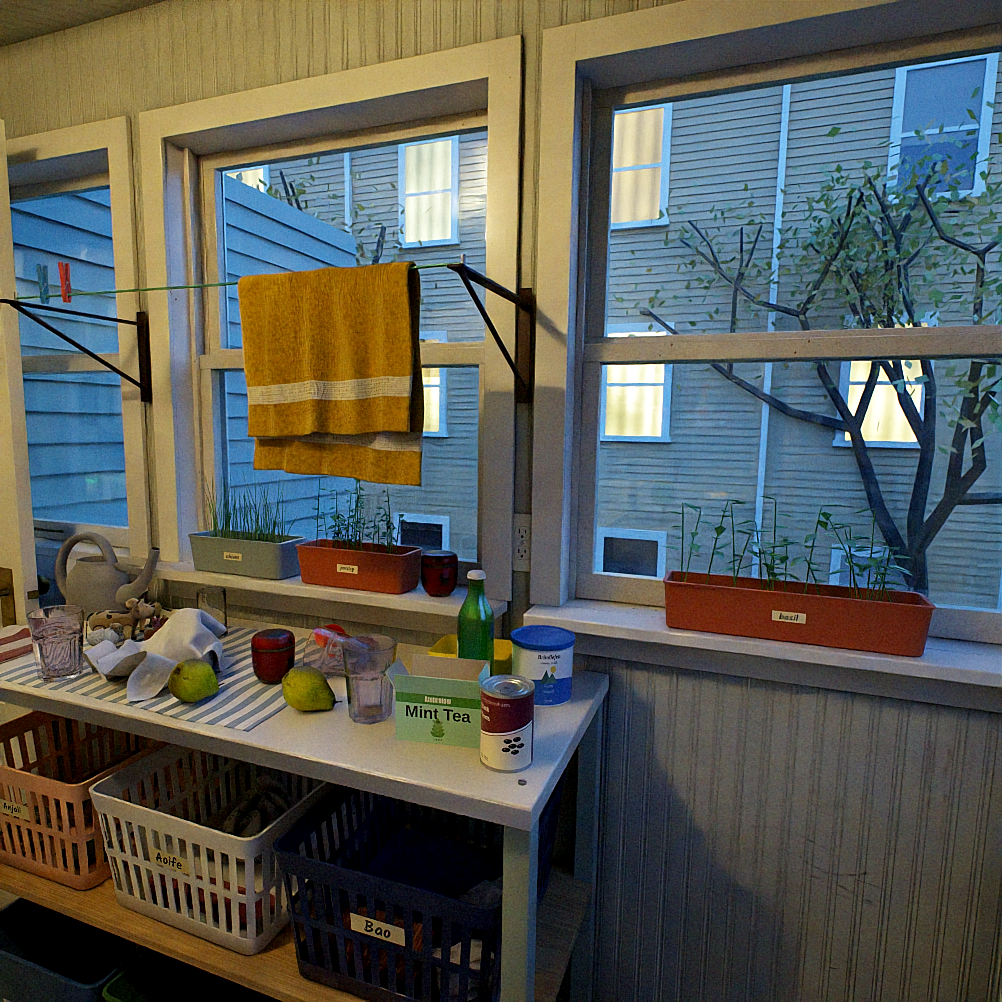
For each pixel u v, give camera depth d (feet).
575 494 4.229
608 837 4.227
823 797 3.731
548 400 4.002
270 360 3.459
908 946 3.657
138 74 4.897
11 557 5.228
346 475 3.502
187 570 4.966
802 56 3.644
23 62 5.296
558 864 4.334
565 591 4.257
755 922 3.948
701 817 3.995
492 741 2.907
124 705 3.528
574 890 4.093
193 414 5.282
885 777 3.604
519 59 3.838
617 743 4.135
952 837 3.519
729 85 3.789
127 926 3.743
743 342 3.810
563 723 3.402
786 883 3.857
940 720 3.478
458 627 3.493
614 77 3.908
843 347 3.632
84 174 5.605
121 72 4.951
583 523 4.273
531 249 3.983
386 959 3.470
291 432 3.528
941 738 3.486
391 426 3.274
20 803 4.027
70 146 5.155
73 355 5.904
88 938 5.239
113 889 4.035
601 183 4.105
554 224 3.871
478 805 2.722
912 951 3.653
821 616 3.422
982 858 3.479
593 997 4.392
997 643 3.528
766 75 3.717
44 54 5.206
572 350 4.063
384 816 4.320
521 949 2.844
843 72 3.610
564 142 3.798
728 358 3.850
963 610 3.566
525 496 4.172
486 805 2.708
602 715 4.150
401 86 4.117
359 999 3.294
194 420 5.292
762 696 3.789
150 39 4.822
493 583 4.268
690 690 3.934
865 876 3.697
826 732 3.687
